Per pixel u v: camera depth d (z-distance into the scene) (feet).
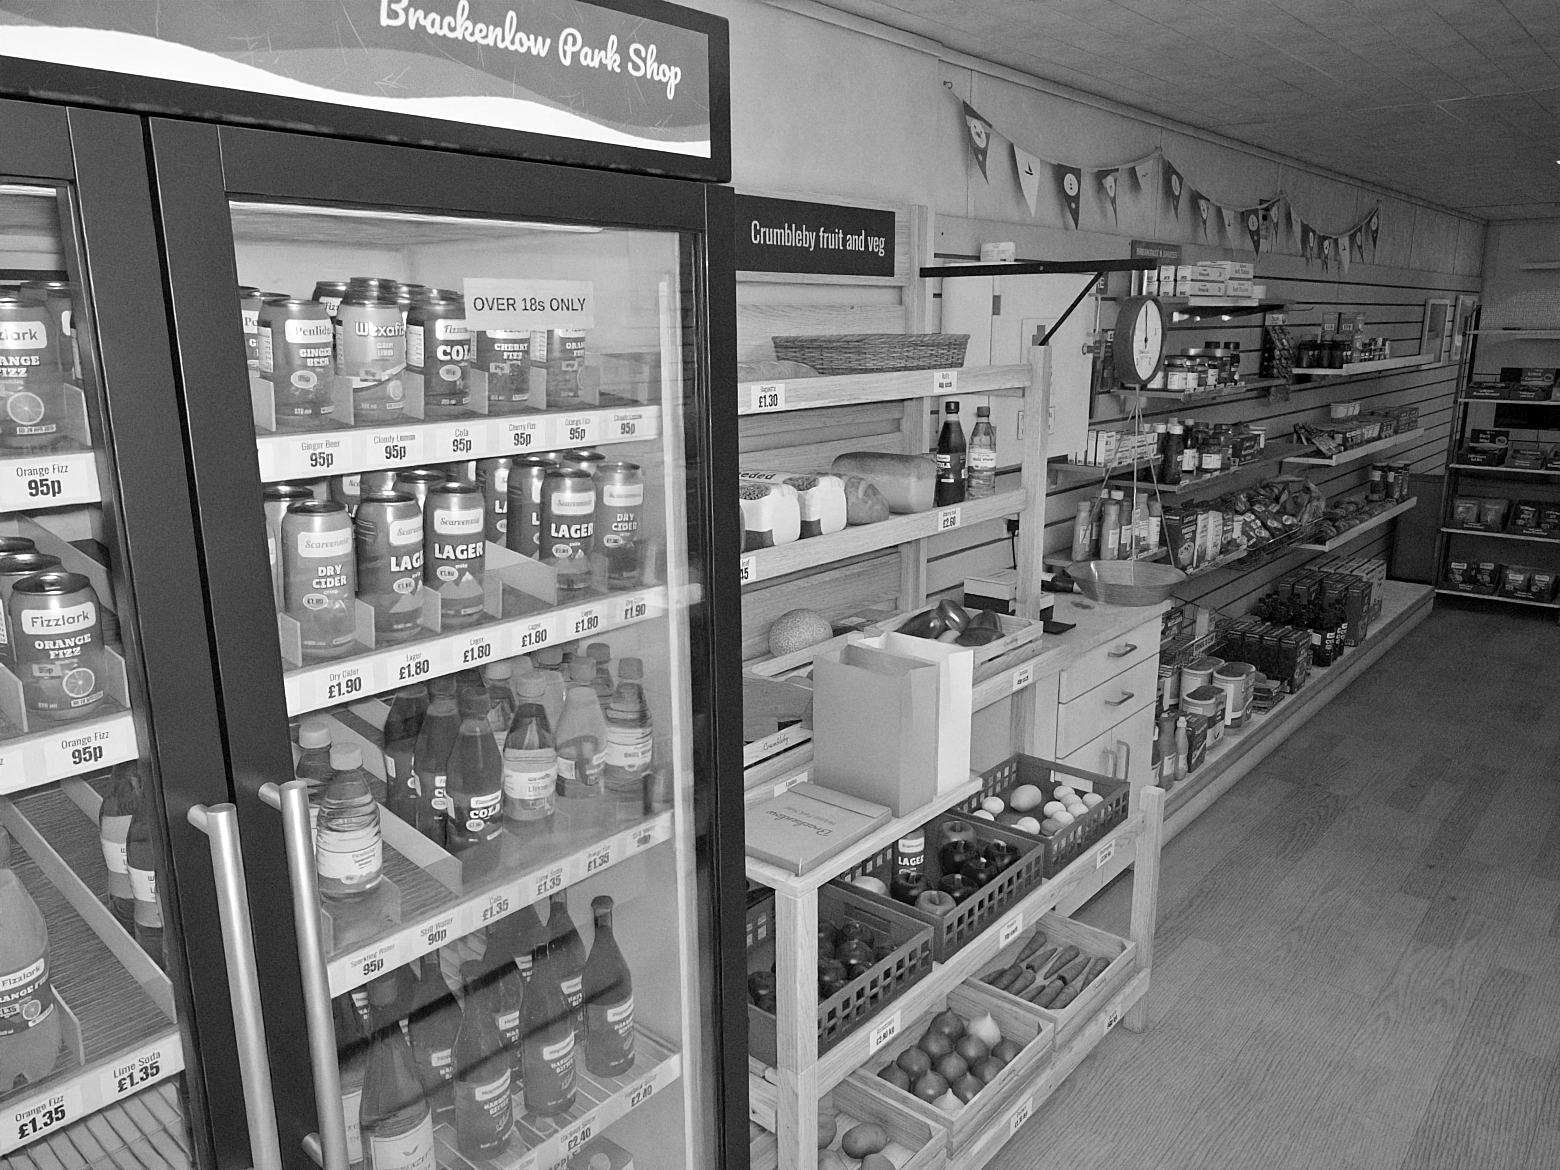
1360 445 17.627
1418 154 15.480
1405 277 21.295
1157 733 11.703
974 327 9.428
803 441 8.470
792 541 6.697
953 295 9.503
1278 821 12.597
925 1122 6.773
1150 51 9.362
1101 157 11.534
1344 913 10.651
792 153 7.918
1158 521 11.973
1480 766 14.093
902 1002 6.148
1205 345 13.191
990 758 9.984
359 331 3.593
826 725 6.012
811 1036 5.350
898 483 7.891
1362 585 17.347
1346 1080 8.326
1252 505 15.792
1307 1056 8.599
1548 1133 7.775
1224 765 13.114
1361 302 19.288
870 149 8.571
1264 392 16.184
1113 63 9.797
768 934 6.852
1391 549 23.681
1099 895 11.011
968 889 6.913
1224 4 7.964
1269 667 15.320
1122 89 10.921
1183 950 10.047
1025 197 10.289
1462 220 24.542
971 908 6.922
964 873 7.171
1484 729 15.348
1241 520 13.574
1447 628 20.297
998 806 8.459
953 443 8.066
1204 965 9.813
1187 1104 8.084
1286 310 15.904
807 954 5.226
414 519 3.790
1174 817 12.155
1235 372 13.041
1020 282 9.458
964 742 6.160
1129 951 8.609
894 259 8.816
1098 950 8.893
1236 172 14.344
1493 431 21.296
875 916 7.135
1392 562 23.175
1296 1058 8.577
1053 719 9.494
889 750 5.736
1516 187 19.592
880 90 8.559
